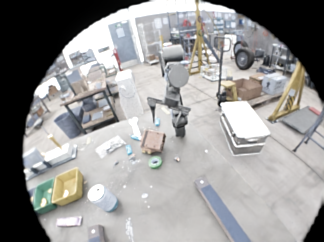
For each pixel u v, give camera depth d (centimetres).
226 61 493.0
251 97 241.0
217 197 45.6
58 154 70.4
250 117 172.0
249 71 392.8
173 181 56.1
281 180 143.0
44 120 352.1
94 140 83.1
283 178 144.2
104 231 45.0
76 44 463.9
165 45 449.7
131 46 568.6
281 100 191.9
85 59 483.4
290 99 200.0
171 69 37.3
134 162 66.0
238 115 177.9
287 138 184.8
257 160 166.3
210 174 56.2
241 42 421.6
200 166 59.6
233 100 238.8
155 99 49.2
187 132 76.8
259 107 245.2
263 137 151.9
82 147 79.9
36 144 266.0
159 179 57.6
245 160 168.8
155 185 55.8
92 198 42.4
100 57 548.7
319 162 148.9
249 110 183.3
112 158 69.9
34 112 324.8
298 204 121.6
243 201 46.8
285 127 201.3
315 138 177.2
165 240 41.4
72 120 241.4
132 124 87.6
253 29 409.1
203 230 42.2
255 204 45.3
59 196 54.7
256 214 43.0
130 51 581.3
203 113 253.2
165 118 89.6
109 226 46.2
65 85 479.9
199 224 43.6
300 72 162.5
